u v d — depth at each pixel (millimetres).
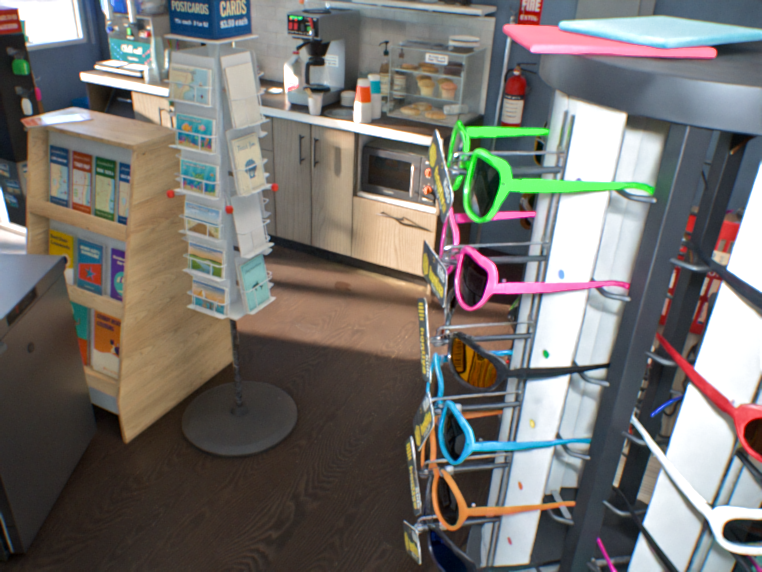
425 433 614
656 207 465
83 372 2452
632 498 889
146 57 4296
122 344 2436
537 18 3440
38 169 2527
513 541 702
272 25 4181
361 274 3927
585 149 504
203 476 2455
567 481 917
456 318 3528
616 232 724
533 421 629
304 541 2216
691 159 439
